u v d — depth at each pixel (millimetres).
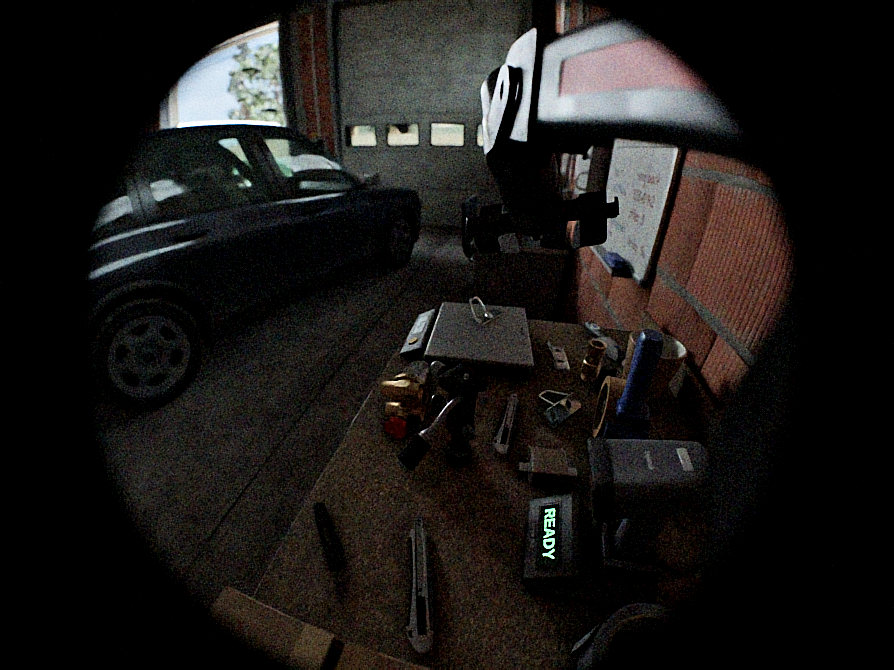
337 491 418
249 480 1344
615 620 250
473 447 488
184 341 1743
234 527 1152
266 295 2209
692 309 630
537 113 168
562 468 421
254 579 993
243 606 185
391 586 320
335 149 5448
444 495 418
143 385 1570
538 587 306
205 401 1766
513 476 444
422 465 458
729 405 50
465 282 3442
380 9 4356
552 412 555
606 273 1241
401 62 4715
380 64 4780
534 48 153
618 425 398
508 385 617
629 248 979
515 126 195
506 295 2099
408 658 260
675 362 508
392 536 368
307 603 298
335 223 2616
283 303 2368
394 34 4540
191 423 1611
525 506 404
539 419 540
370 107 5118
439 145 5194
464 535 371
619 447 274
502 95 202
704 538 66
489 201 5412
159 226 1476
